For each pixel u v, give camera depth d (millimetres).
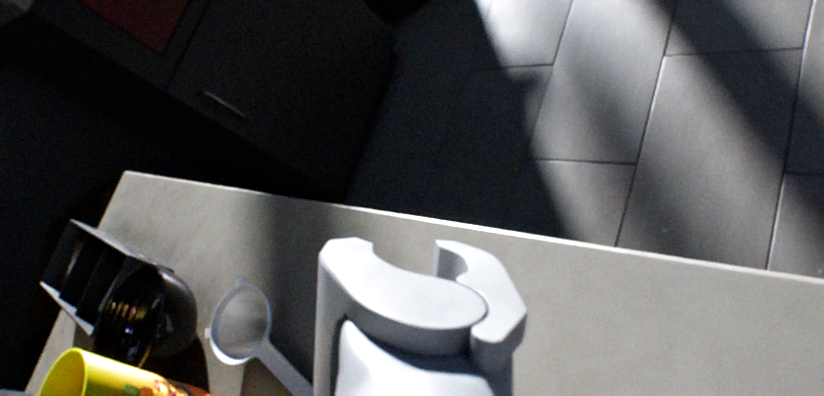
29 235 1650
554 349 321
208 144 1730
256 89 1528
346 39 1756
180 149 1973
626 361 295
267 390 452
